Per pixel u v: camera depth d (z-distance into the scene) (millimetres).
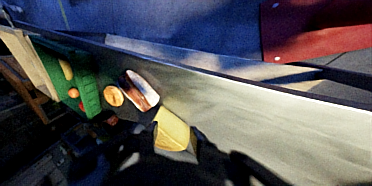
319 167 190
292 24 617
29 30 584
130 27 1147
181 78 240
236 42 757
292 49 652
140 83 274
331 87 665
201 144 84
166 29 959
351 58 602
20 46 632
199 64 785
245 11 679
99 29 1408
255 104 190
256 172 60
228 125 232
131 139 97
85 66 370
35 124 3846
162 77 266
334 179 189
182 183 51
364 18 444
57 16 1782
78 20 1551
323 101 155
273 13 629
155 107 331
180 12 849
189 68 225
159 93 296
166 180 52
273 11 626
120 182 51
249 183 68
